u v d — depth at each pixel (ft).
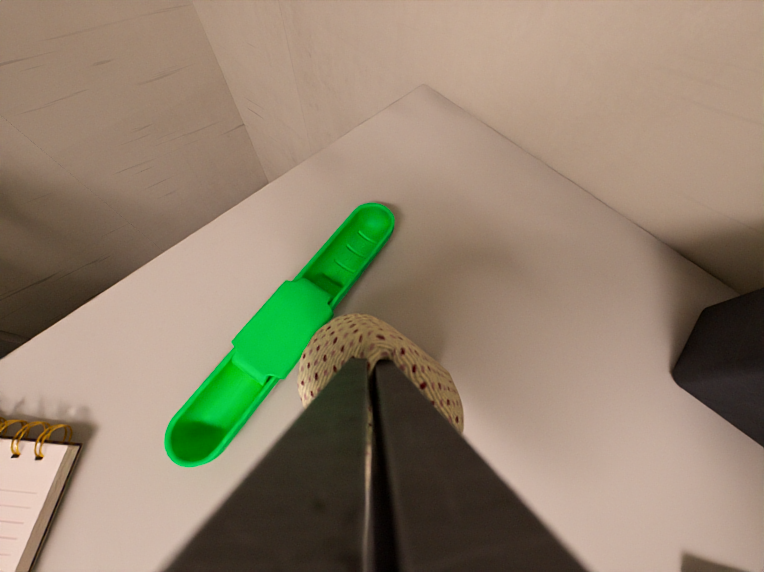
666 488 0.618
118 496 0.573
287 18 1.393
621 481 0.620
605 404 0.677
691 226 0.795
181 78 2.165
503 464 0.622
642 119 0.725
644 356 0.724
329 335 0.504
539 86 0.836
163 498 0.575
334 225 0.828
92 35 1.725
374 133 0.970
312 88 1.612
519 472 0.618
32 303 2.452
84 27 1.684
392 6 0.991
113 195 2.353
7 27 1.505
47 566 0.529
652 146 0.745
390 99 1.264
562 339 0.731
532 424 0.654
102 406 0.631
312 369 0.494
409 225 0.839
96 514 0.561
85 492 0.573
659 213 0.828
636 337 0.741
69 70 1.751
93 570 0.530
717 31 0.564
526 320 0.746
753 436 0.646
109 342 0.682
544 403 0.672
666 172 0.758
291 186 0.873
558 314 0.756
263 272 0.765
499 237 0.837
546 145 0.928
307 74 1.563
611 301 0.776
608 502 0.604
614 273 0.809
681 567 0.568
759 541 0.590
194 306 0.723
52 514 0.550
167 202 2.703
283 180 0.881
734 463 0.642
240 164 2.979
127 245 2.702
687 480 0.625
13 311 2.390
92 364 0.662
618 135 0.780
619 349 0.728
